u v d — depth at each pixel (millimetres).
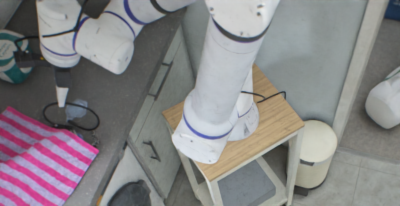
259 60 1876
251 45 818
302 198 2346
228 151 1496
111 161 1410
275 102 1579
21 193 1332
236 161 1480
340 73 1810
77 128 1438
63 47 1105
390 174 2410
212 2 707
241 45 809
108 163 1398
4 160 1393
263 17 694
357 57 1678
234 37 780
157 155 1787
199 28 1796
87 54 1090
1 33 1484
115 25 1091
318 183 2324
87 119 1463
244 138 1517
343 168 2422
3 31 1487
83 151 1369
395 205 2336
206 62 908
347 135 2507
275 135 1523
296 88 1984
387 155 2458
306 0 1513
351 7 1489
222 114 1088
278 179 2242
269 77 1965
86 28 1062
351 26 1565
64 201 1341
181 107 1564
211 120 1115
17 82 1506
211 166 1472
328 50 1706
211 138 1181
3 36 1480
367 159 2446
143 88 1516
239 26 733
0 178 1318
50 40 1087
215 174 1460
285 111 1564
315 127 2076
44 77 1528
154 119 1765
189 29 1818
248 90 1329
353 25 1558
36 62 1161
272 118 1551
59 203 1337
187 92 2076
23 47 1463
